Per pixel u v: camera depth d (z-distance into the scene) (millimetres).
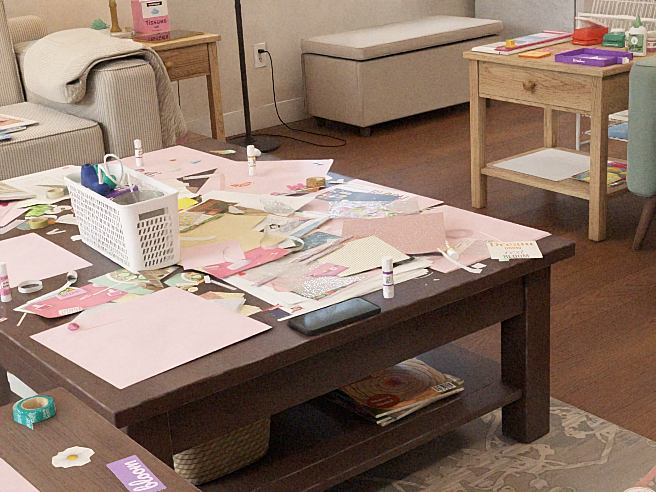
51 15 4598
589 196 3533
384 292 2022
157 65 3738
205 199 2676
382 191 2657
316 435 2193
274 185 2770
